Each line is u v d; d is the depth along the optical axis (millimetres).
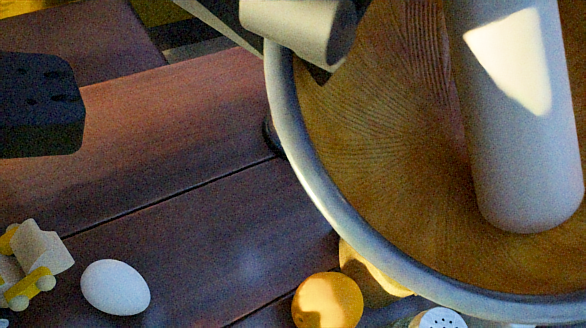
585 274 165
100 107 512
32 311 436
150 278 478
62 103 261
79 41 849
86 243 468
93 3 879
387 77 206
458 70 168
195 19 1372
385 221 191
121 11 893
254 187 544
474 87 164
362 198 191
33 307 437
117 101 520
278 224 541
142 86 535
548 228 179
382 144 202
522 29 151
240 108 568
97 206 481
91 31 862
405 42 208
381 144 202
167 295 479
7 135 247
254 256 521
